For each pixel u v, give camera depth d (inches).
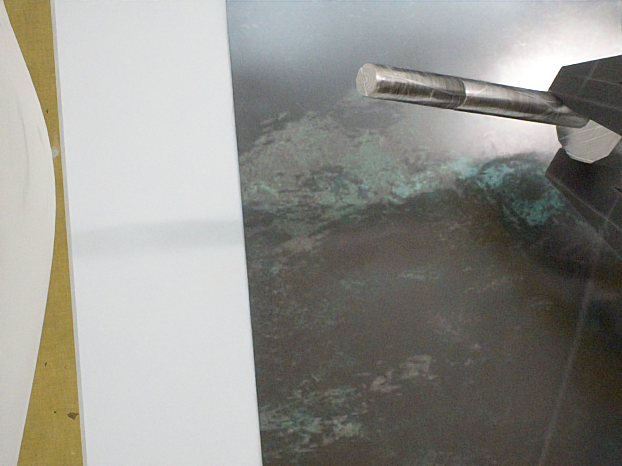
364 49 18.19
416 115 18.14
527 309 17.99
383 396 17.90
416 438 17.87
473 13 18.24
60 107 18.16
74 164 18.09
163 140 18.12
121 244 18.03
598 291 18.02
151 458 17.85
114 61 18.18
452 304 17.98
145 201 18.07
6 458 17.00
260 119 18.11
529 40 18.22
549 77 18.19
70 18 18.21
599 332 17.98
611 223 15.49
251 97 18.13
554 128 18.15
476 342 17.96
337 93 18.15
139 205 18.07
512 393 17.92
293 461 17.83
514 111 14.57
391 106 18.14
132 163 18.10
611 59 14.91
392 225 18.04
